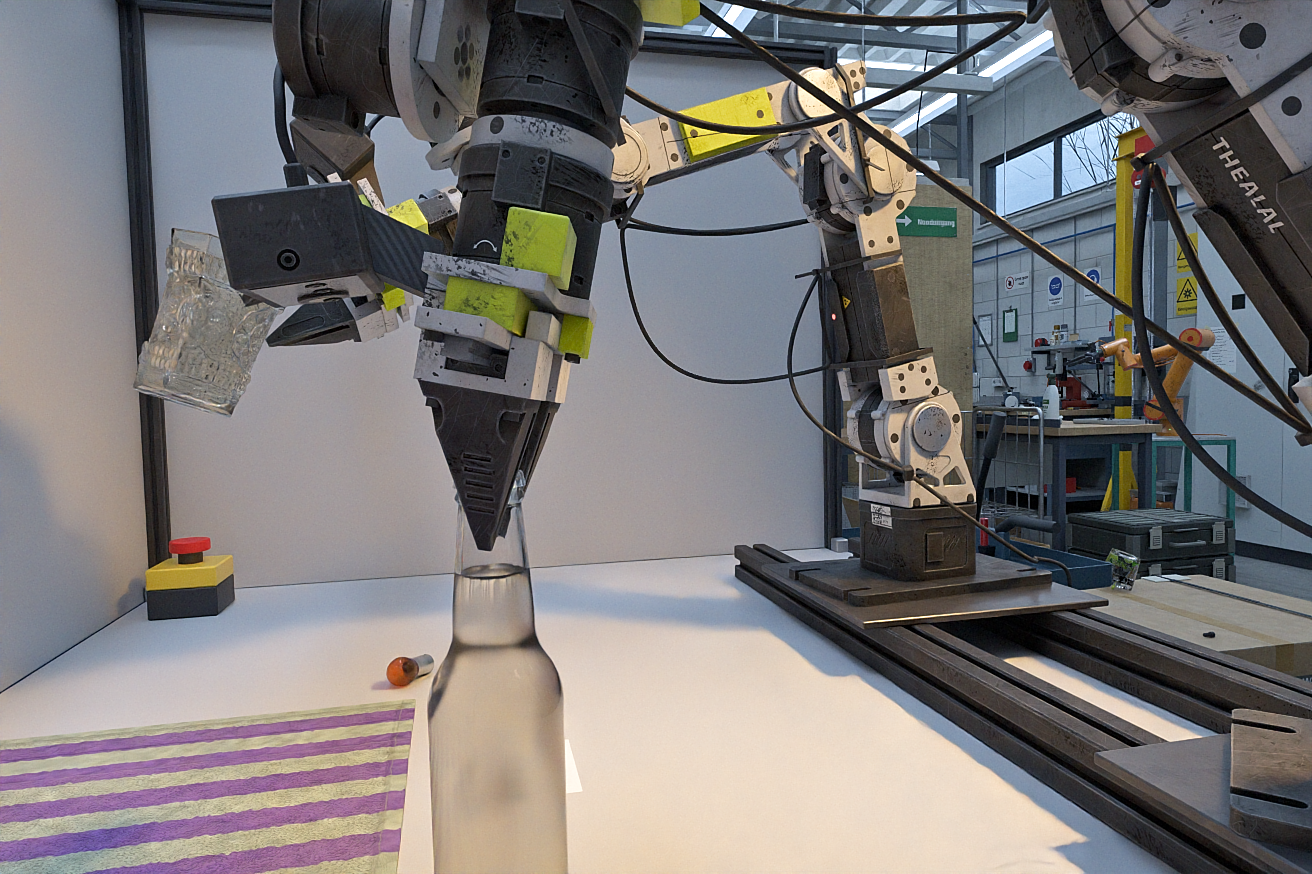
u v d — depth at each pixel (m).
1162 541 3.550
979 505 1.647
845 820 0.434
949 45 5.885
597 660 0.704
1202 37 0.284
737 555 0.994
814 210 0.737
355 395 1.029
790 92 0.666
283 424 1.011
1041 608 0.677
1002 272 8.290
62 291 0.781
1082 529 3.787
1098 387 6.989
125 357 0.920
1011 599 0.698
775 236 1.149
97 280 0.856
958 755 0.507
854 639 0.697
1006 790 0.462
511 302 0.266
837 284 0.749
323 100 0.330
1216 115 0.302
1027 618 0.708
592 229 0.323
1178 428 0.323
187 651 0.755
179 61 0.966
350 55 0.313
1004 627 0.739
